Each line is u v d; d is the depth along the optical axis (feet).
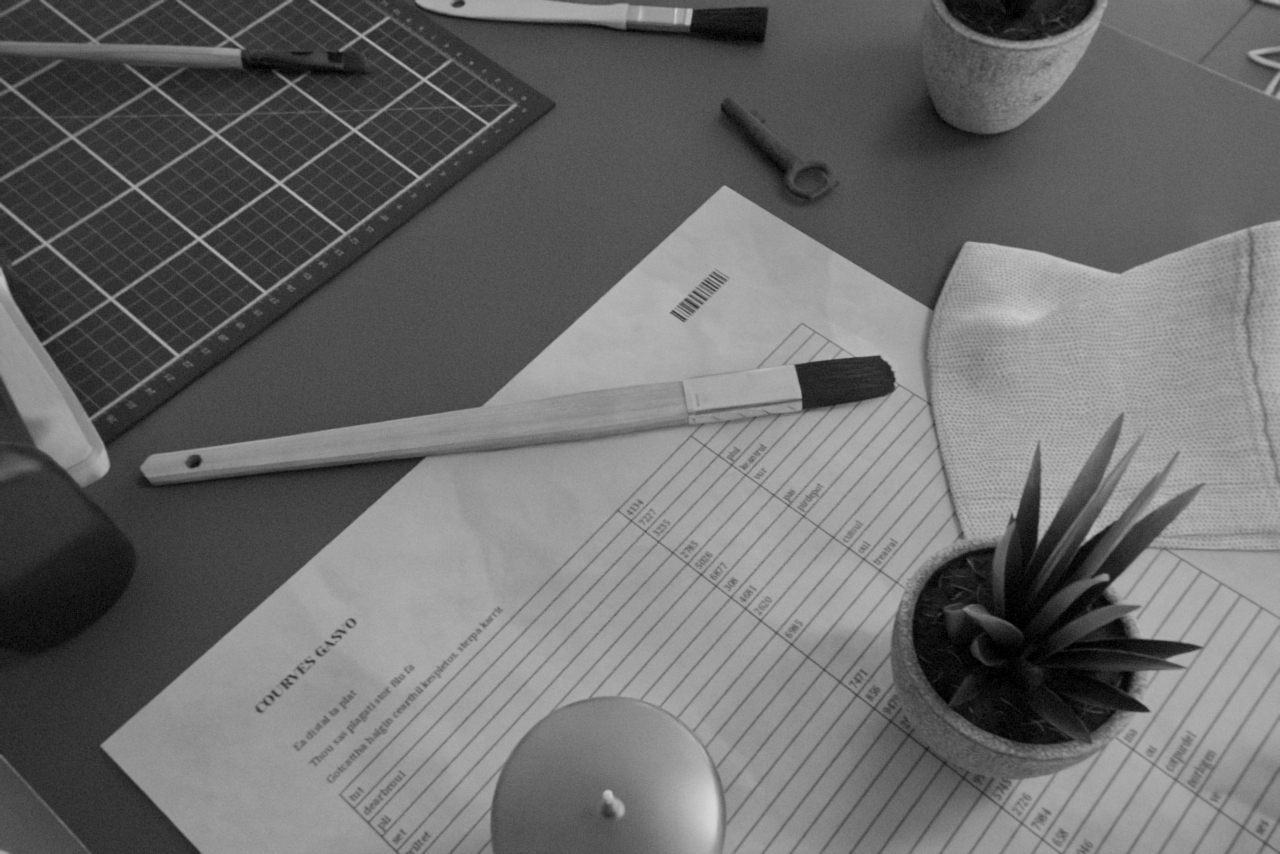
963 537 1.630
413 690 1.540
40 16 2.215
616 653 1.556
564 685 1.536
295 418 1.767
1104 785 1.456
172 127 2.072
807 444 1.714
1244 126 2.002
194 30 2.194
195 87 2.120
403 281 1.898
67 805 1.487
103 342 1.839
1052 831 1.430
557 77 2.128
